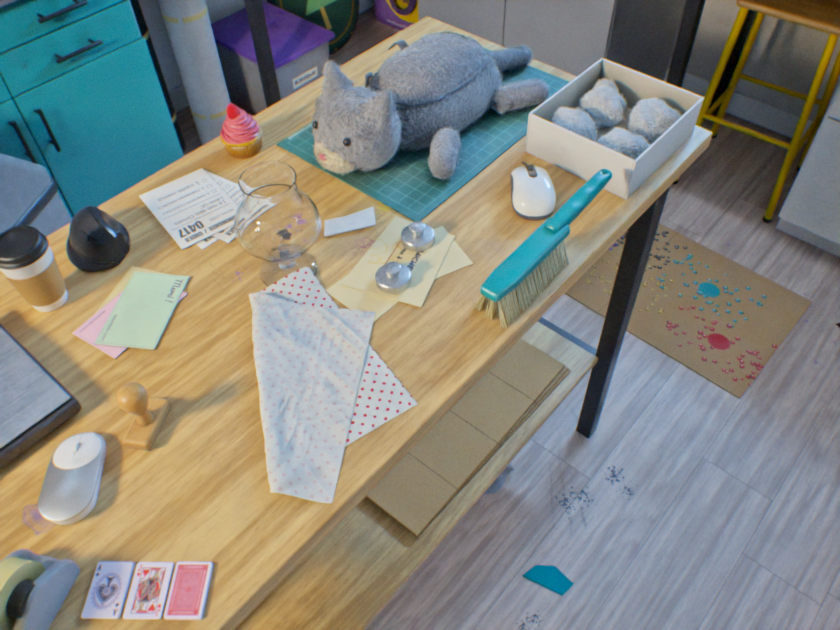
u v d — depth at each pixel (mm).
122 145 2093
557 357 1602
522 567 1613
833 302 2120
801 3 1981
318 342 892
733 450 1801
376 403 833
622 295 1430
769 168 2535
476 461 1414
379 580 1280
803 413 1869
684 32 2077
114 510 751
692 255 2249
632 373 1960
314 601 1257
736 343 2019
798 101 2566
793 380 1938
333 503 754
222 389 850
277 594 1266
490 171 1113
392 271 934
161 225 1041
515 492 1733
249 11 2231
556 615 1544
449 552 1638
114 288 958
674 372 1960
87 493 743
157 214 1050
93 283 966
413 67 1100
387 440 803
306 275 962
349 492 762
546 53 2447
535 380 1540
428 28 1408
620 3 2205
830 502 1706
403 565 1298
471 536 1662
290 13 2691
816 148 2023
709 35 2639
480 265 980
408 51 1132
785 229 2312
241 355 883
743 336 2035
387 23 3226
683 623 1529
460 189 1086
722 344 2017
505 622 1535
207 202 1067
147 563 711
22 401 804
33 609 644
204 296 948
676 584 1584
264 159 1140
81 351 890
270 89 2425
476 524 1681
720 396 1907
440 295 945
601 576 1598
